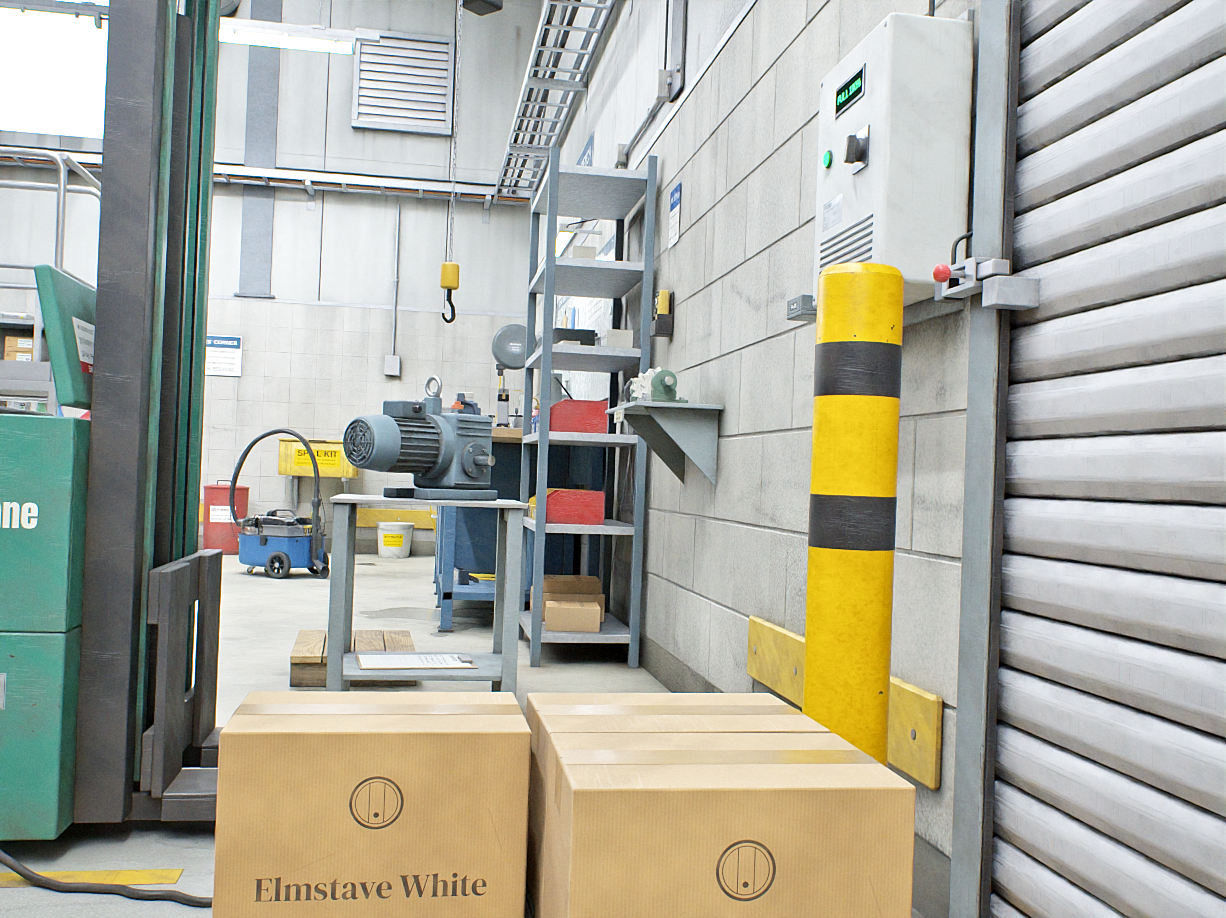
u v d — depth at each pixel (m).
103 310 2.062
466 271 9.445
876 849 0.904
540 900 1.064
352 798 1.025
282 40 7.345
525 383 4.846
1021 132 1.546
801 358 2.599
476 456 3.249
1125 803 1.265
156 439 2.162
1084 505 1.376
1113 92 1.344
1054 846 1.399
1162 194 1.243
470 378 9.447
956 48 1.788
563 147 7.512
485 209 9.469
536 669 4.114
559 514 4.254
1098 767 1.333
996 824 1.542
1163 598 1.215
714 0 3.555
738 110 3.223
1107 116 1.364
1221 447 1.138
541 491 4.169
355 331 9.287
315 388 9.230
